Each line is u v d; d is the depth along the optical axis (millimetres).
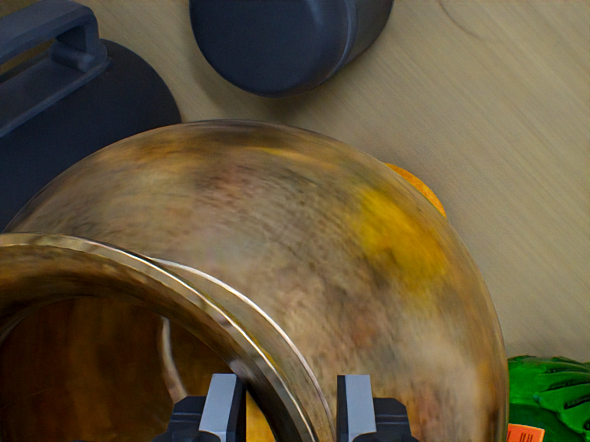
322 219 305
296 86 547
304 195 309
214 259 293
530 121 584
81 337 413
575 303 615
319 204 308
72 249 251
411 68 597
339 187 315
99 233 304
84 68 612
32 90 589
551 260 610
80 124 592
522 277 621
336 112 624
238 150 319
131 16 649
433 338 305
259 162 315
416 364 300
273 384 242
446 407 305
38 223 321
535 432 525
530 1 560
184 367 428
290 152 322
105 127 603
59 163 571
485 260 625
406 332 300
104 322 417
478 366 316
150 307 264
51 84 597
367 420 240
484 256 624
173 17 639
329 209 308
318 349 288
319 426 284
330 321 292
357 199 315
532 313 627
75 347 412
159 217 302
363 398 252
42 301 281
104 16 655
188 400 262
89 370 416
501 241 617
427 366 302
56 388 406
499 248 619
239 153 318
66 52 612
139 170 317
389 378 295
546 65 569
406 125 611
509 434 526
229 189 307
